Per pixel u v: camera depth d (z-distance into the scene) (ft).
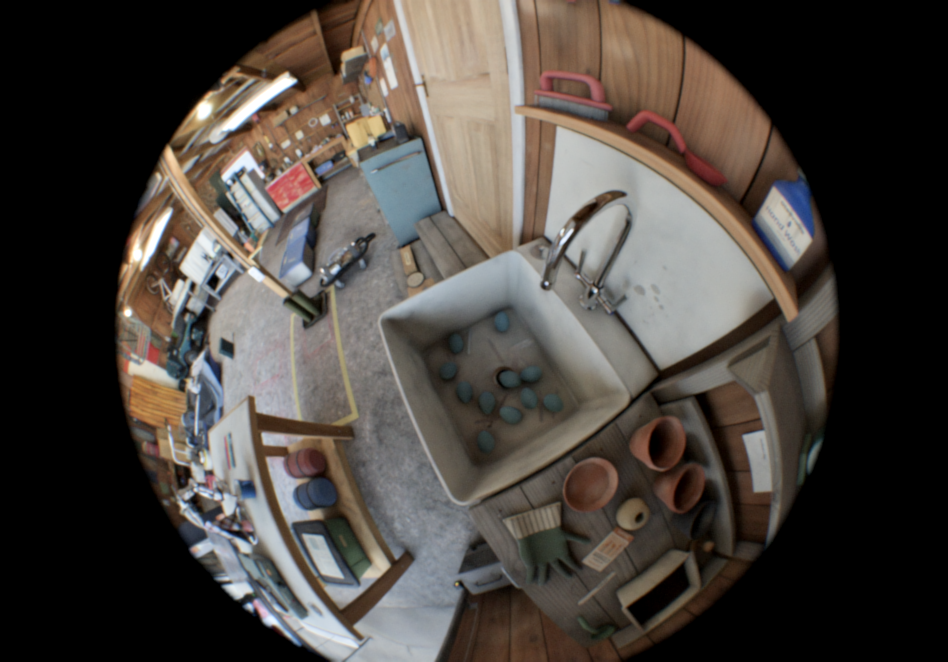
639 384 1.421
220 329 6.927
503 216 2.779
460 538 3.029
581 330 1.727
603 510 1.026
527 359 2.669
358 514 2.813
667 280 1.032
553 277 1.000
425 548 2.936
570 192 1.433
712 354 0.853
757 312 0.458
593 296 1.591
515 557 0.947
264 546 0.828
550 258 0.904
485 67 1.042
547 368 2.589
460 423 2.428
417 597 2.220
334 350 5.157
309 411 4.470
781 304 0.197
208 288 7.057
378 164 3.651
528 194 1.980
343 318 5.573
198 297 6.338
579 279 1.690
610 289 1.624
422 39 0.996
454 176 3.532
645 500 0.966
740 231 0.292
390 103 3.971
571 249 1.851
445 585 2.438
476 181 2.915
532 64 0.721
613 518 0.966
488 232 3.608
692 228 0.693
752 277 0.434
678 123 0.380
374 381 4.664
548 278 1.011
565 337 2.035
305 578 0.740
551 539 0.968
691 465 0.770
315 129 8.433
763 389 0.233
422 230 4.946
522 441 2.259
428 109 2.522
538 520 1.053
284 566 0.746
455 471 1.608
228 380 5.282
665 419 0.998
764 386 0.234
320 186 11.567
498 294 2.650
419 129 3.484
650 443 1.140
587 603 0.584
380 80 3.249
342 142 9.742
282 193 9.829
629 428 1.242
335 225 8.071
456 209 4.548
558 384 2.487
